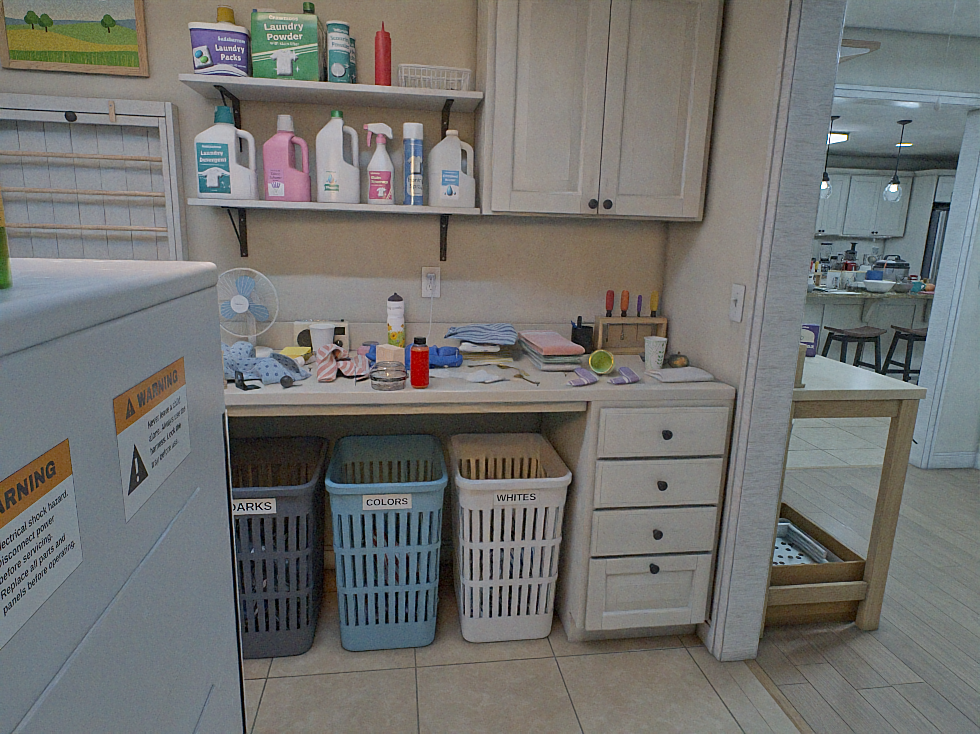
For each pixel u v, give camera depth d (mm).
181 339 460
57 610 290
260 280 2281
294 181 2006
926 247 7935
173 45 2079
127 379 367
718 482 1983
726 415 1935
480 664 2022
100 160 2113
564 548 2207
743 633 2054
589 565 1996
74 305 307
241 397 1726
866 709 1877
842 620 2308
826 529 3029
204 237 2222
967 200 3546
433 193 2066
